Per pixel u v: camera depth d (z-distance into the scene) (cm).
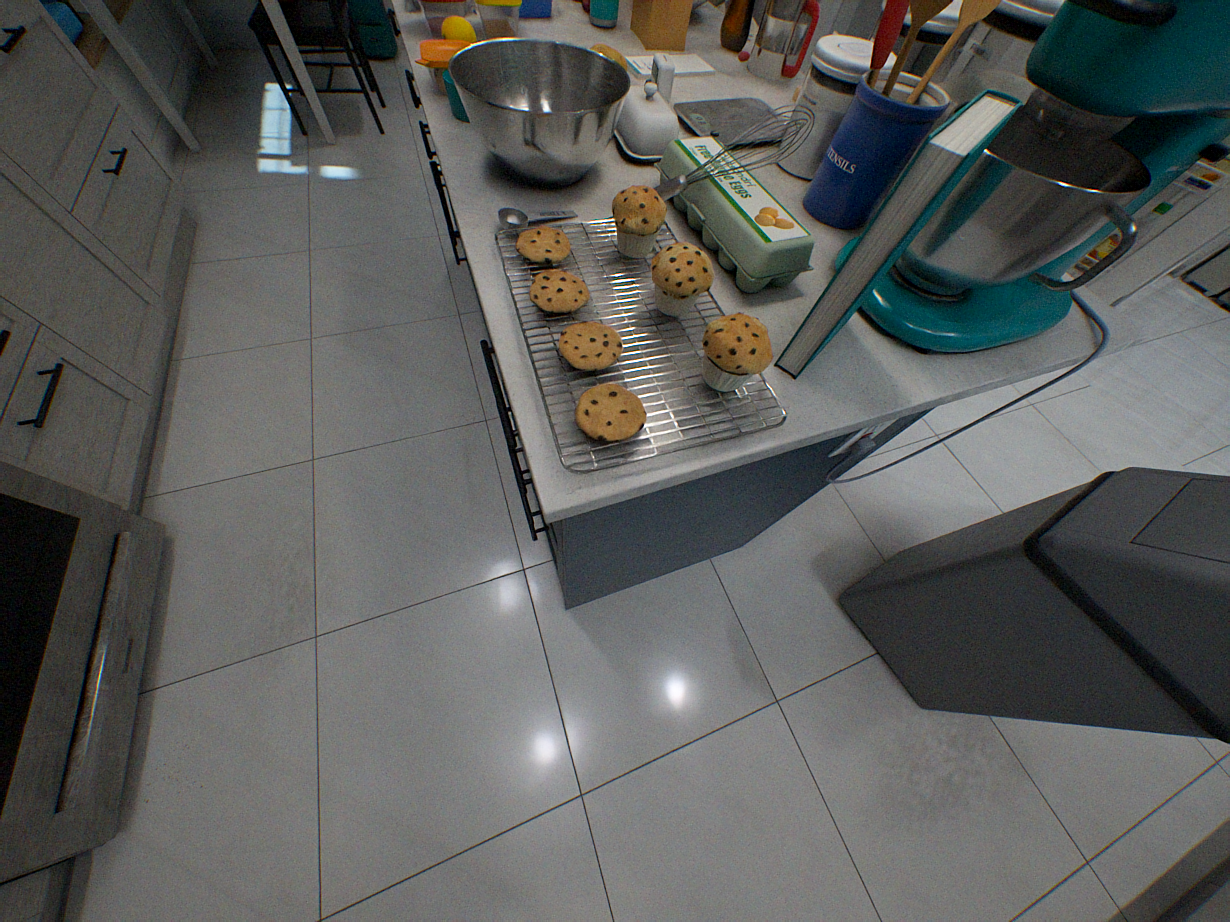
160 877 84.9
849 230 64.8
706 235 56.8
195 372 147.1
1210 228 145.9
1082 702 76.3
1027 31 51.0
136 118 185.9
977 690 95.1
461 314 174.3
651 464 39.9
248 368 150.1
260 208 196.8
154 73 207.4
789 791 102.2
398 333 165.4
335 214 199.8
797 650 119.0
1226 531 60.9
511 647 112.5
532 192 61.8
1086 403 182.8
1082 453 167.6
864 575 132.5
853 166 57.7
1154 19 28.6
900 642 110.2
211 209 193.0
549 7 99.6
